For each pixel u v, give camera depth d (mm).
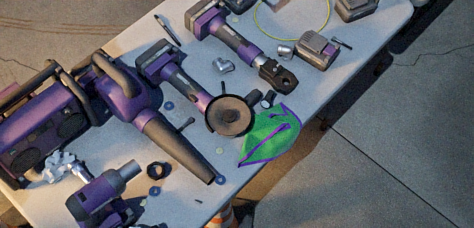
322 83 1443
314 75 1455
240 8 1524
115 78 1214
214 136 1348
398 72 2369
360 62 1484
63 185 1265
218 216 1669
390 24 1559
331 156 2144
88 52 2363
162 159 1310
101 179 1035
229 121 1282
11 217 1944
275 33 1526
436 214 2034
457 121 2250
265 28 1534
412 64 2395
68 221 1221
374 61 2396
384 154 2157
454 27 2516
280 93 1409
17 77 2282
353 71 1469
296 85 1436
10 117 1163
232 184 1283
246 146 1316
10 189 1255
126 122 1315
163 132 1276
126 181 1061
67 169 1263
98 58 1234
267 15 1559
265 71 1407
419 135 2208
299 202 2038
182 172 1294
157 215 1236
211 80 1435
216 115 1291
